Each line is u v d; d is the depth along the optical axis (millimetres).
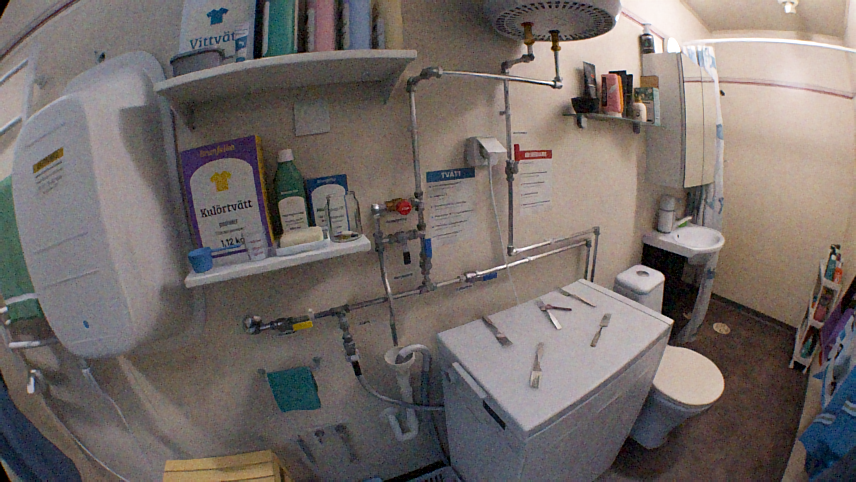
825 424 311
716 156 1338
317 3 435
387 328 858
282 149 617
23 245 161
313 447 841
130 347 340
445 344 788
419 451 1070
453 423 892
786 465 502
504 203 932
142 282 383
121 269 322
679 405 864
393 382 917
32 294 223
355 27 480
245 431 714
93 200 263
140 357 518
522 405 560
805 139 1095
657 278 1136
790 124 1190
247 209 532
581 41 918
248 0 405
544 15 586
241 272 465
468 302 966
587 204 1118
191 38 373
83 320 273
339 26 507
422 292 834
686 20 1295
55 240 220
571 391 577
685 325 1524
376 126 703
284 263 500
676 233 1397
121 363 483
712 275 1537
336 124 659
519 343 764
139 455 512
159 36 379
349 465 931
